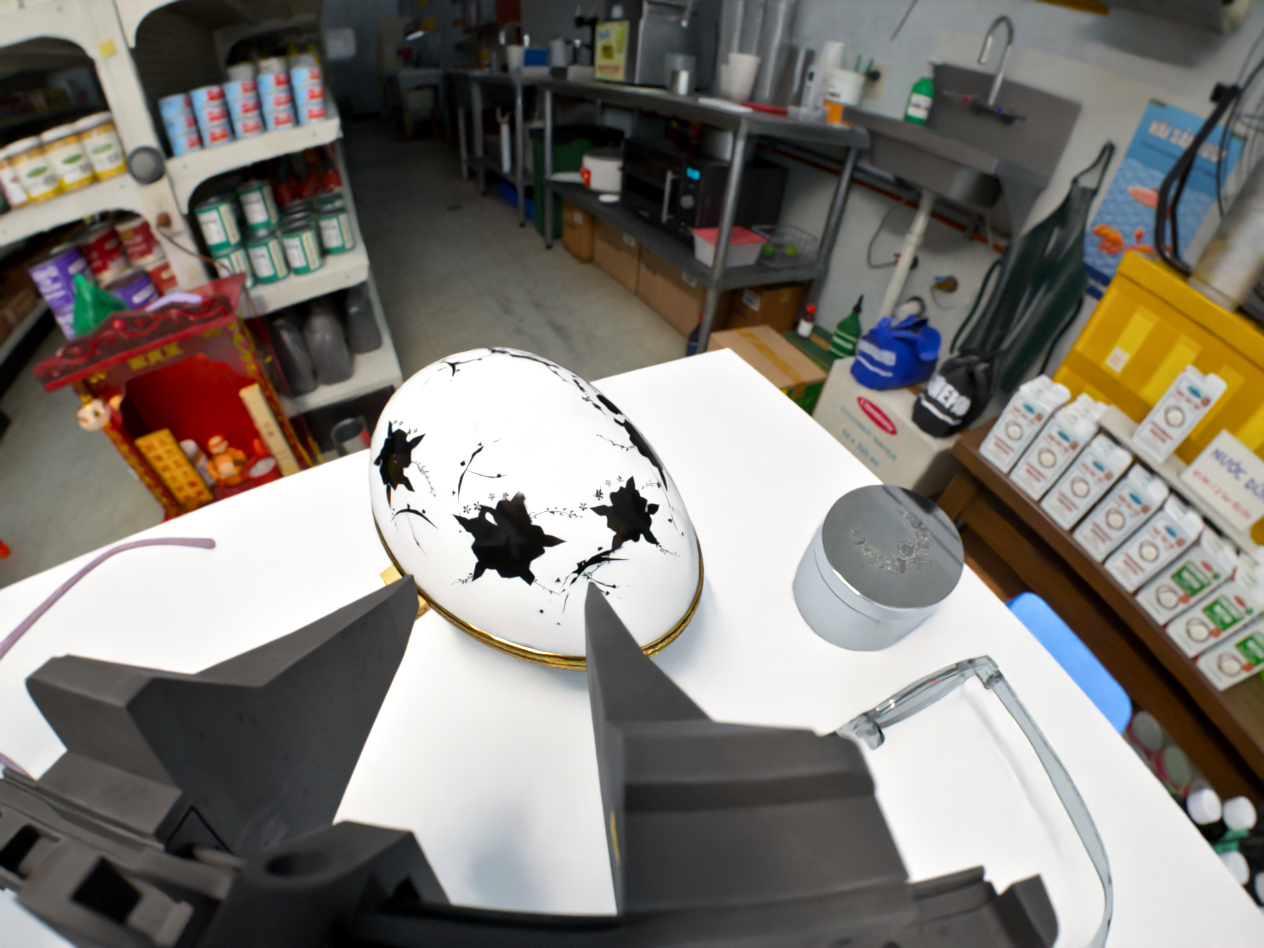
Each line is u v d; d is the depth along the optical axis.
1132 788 0.155
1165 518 0.477
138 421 0.872
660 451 0.285
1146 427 0.526
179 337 0.689
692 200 1.470
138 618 0.176
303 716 0.077
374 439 0.158
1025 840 0.146
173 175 0.684
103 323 0.578
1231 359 0.463
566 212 2.347
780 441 0.301
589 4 2.195
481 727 0.173
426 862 0.054
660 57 1.567
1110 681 0.406
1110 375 0.651
